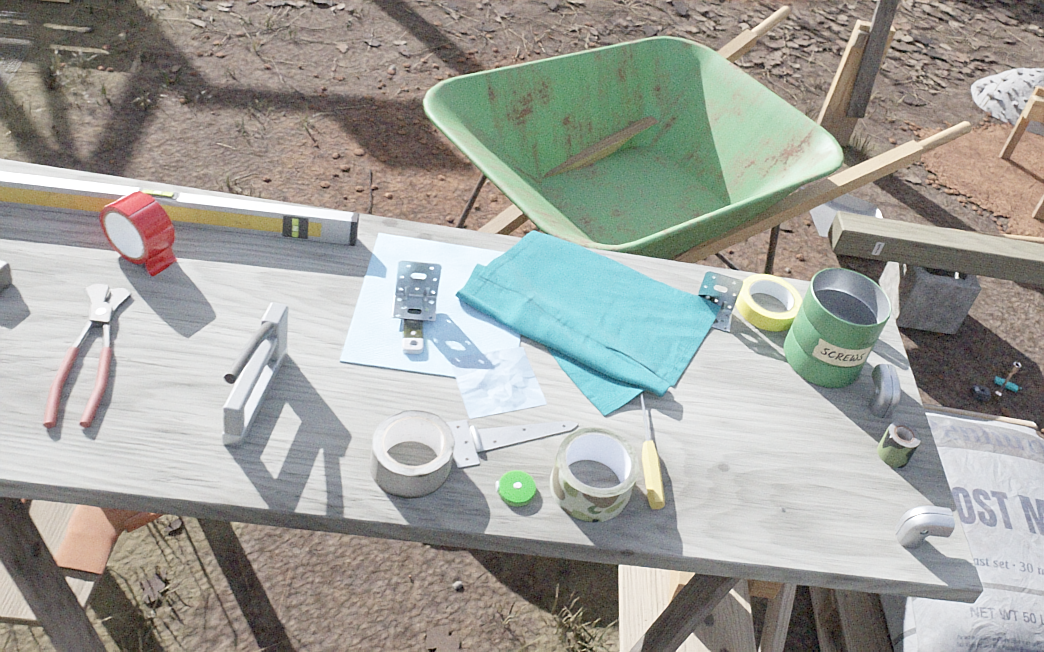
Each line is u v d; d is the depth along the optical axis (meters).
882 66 4.231
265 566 1.936
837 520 1.376
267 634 1.833
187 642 1.793
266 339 1.332
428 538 1.251
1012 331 2.993
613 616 2.000
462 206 2.934
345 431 1.328
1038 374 2.860
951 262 2.818
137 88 3.070
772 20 3.070
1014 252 2.829
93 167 2.744
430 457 1.322
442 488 1.288
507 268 1.624
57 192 1.517
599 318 1.595
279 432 1.306
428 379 1.427
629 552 1.273
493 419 1.394
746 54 4.088
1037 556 1.844
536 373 1.478
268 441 1.291
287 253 1.572
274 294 1.497
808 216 3.256
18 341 1.336
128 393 1.306
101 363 1.320
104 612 1.805
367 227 1.659
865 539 1.360
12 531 1.355
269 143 2.985
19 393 1.273
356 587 1.940
